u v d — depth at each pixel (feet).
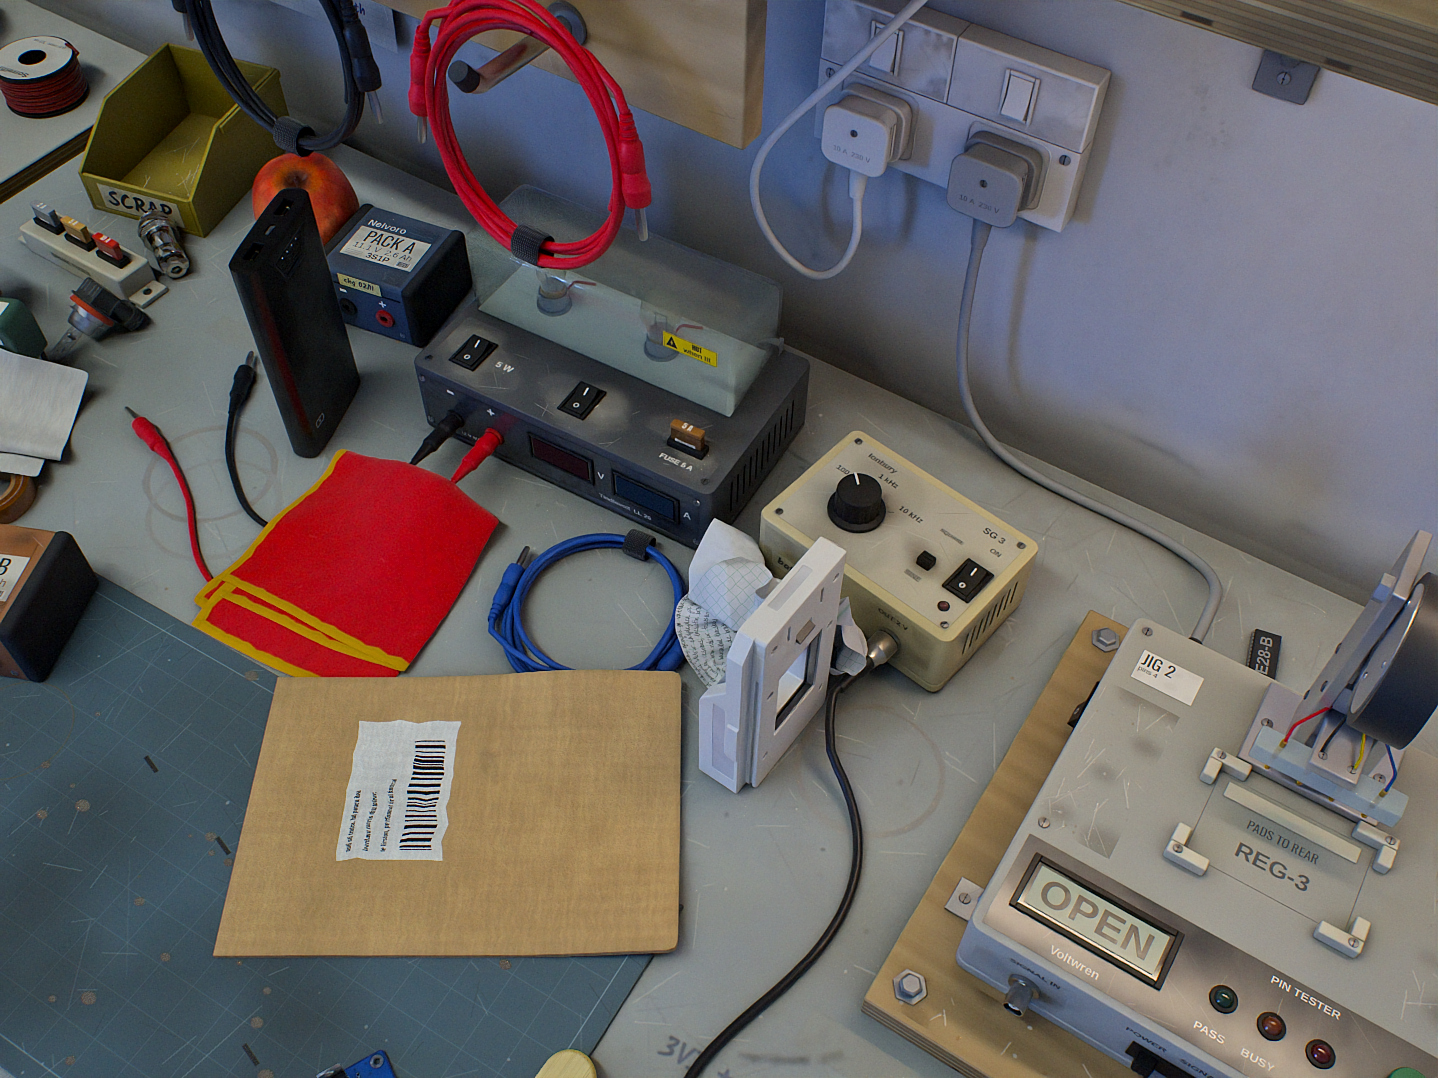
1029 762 2.175
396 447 2.649
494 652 2.357
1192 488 2.581
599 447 2.415
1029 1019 1.920
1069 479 2.629
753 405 2.483
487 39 1.786
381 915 2.040
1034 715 2.230
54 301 2.889
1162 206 2.207
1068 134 2.152
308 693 2.278
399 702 2.269
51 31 3.524
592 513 2.555
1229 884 1.894
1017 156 2.192
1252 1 1.185
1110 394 2.537
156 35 3.506
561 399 2.484
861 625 2.327
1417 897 1.887
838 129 2.291
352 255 2.769
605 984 1.992
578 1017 1.961
